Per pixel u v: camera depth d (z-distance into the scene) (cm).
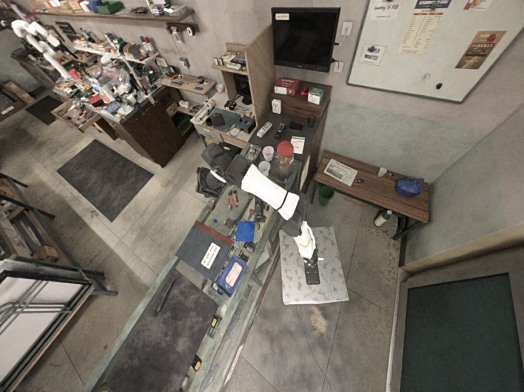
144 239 206.1
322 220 188.0
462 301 92.0
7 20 378.1
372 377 124.8
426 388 95.4
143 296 174.0
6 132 389.7
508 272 75.7
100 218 231.0
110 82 244.0
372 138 148.2
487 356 73.4
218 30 151.8
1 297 117.0
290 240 89.5
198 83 199.1
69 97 239.4
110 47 234.4
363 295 149.7
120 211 232.0
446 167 133.5
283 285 79.7
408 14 89.1
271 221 96.9
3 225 153.0
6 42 414.4
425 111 115.4
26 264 130.8
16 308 119.3
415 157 140.5
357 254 166.5
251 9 126.5
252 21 132.0
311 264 72.7
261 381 131.6
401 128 130.6
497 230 82.8
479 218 94.1
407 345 119.5
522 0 70.9
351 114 143.0
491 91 93.8
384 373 125.0
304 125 130.9
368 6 94.2
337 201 196.7
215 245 91.0
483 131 107.2
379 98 124.1
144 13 164.9
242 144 157.9
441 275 109.8
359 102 133.1
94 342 159.7
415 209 136.3
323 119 143.9
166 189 240.6
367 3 93.6
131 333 80.5
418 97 112.1
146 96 212.3
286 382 129.5
